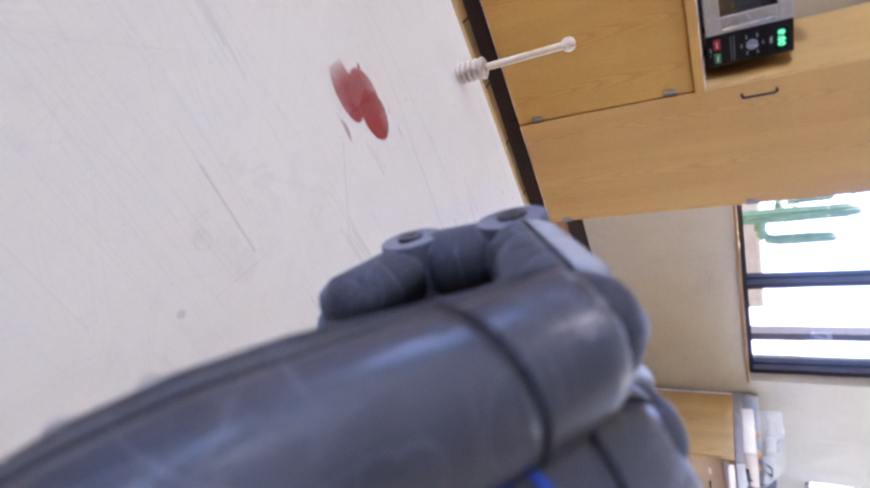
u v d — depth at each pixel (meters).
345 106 0.338
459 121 0.481
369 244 0.350
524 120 2.422
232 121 0.261
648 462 0.059
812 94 1.926
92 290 0.199
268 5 0.287
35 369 0.181
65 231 0.192
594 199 2.553
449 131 0.462
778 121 2.027
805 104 1.955
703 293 3.372
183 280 0.231
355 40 0.353
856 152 1.994
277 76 0.289
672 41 1.986
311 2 0.318
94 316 0.199
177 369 0.226
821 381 3.505
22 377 0.177
